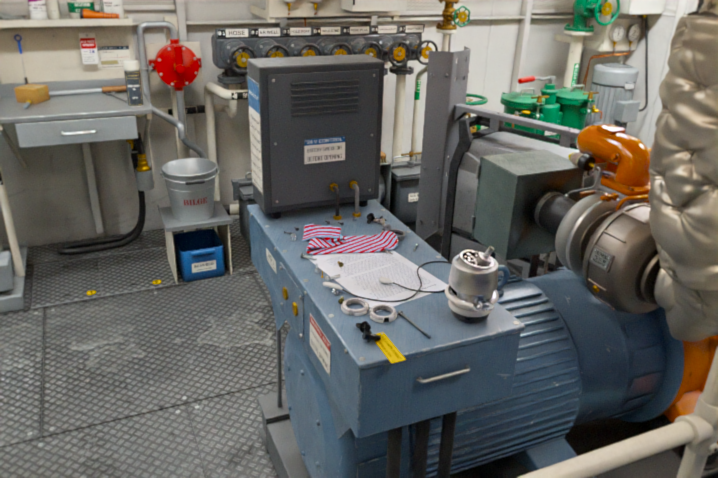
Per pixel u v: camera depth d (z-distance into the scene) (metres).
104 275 3.224
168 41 3.115
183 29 3.301
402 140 3.824
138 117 3.351
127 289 3.103
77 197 3.496
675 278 1.514
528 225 2.077
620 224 1.673
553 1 4.175
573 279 1.977
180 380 2.477
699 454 1.322
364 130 1.762
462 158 2.861
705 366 1.938
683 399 1.957
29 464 2.063
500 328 1.306
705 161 1.344
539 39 4.287
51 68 2.948
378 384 1.222
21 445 2.139
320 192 1.785
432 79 2.886
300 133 1.690
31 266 3.287
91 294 3.049
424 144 3.017
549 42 4.329
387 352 1.216
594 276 1.713
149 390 2.417
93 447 2.140
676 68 1.371
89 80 3.029
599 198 1.833
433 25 3.934
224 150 3.722
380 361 1.195
